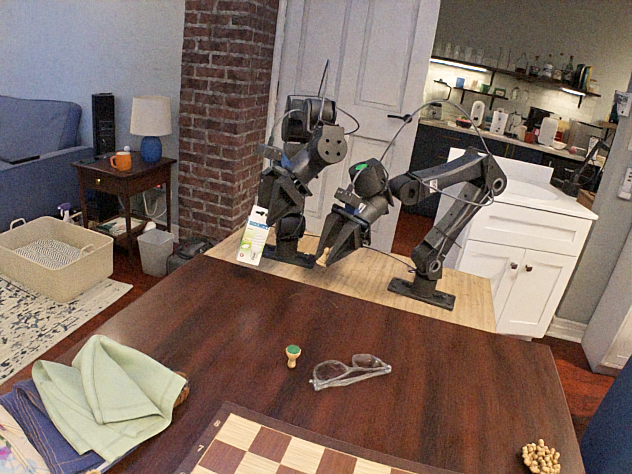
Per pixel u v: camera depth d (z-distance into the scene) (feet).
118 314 2.229
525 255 5.535
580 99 11.009
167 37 6.836
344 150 2.396
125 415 1.473
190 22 6.363
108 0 6.887
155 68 7.135
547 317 5.939
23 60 8.065
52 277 5.494
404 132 7.490
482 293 3.661
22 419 1.311
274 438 1.559
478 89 11.929
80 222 7.759
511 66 11.362
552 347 6.512
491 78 11.670
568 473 1.532
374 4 6.846
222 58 6.429
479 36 11.353
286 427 1.623
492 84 11.740
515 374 2.204
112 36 7.151
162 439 1.518
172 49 6.895
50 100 7.698
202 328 2.253
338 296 2.794
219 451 1.455
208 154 7.173
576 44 10.493
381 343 2.361
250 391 1.867
